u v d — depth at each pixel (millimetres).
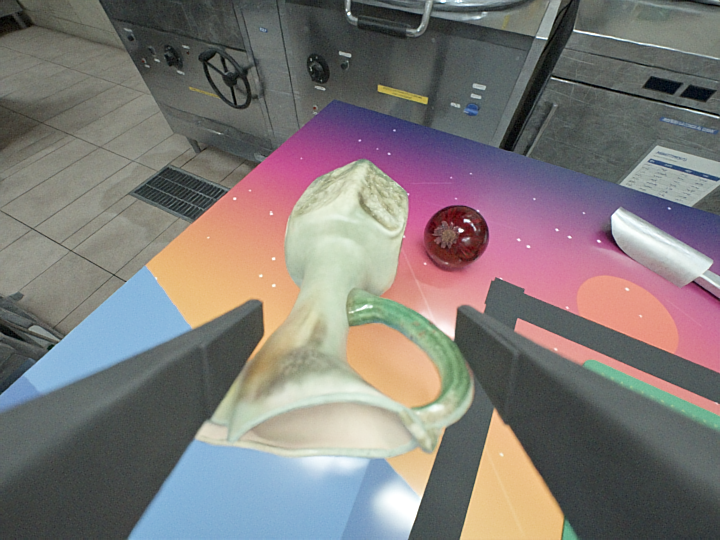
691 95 713
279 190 471
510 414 64
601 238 429
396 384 311
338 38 896
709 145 768
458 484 264
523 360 60
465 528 247
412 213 449
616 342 341
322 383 76
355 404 100
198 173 1739
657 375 321
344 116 594
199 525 244
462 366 88
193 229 422
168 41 1205
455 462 273
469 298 369
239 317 78
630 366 326
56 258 1384
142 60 1348
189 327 341
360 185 163
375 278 159
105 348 325
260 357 92
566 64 777
